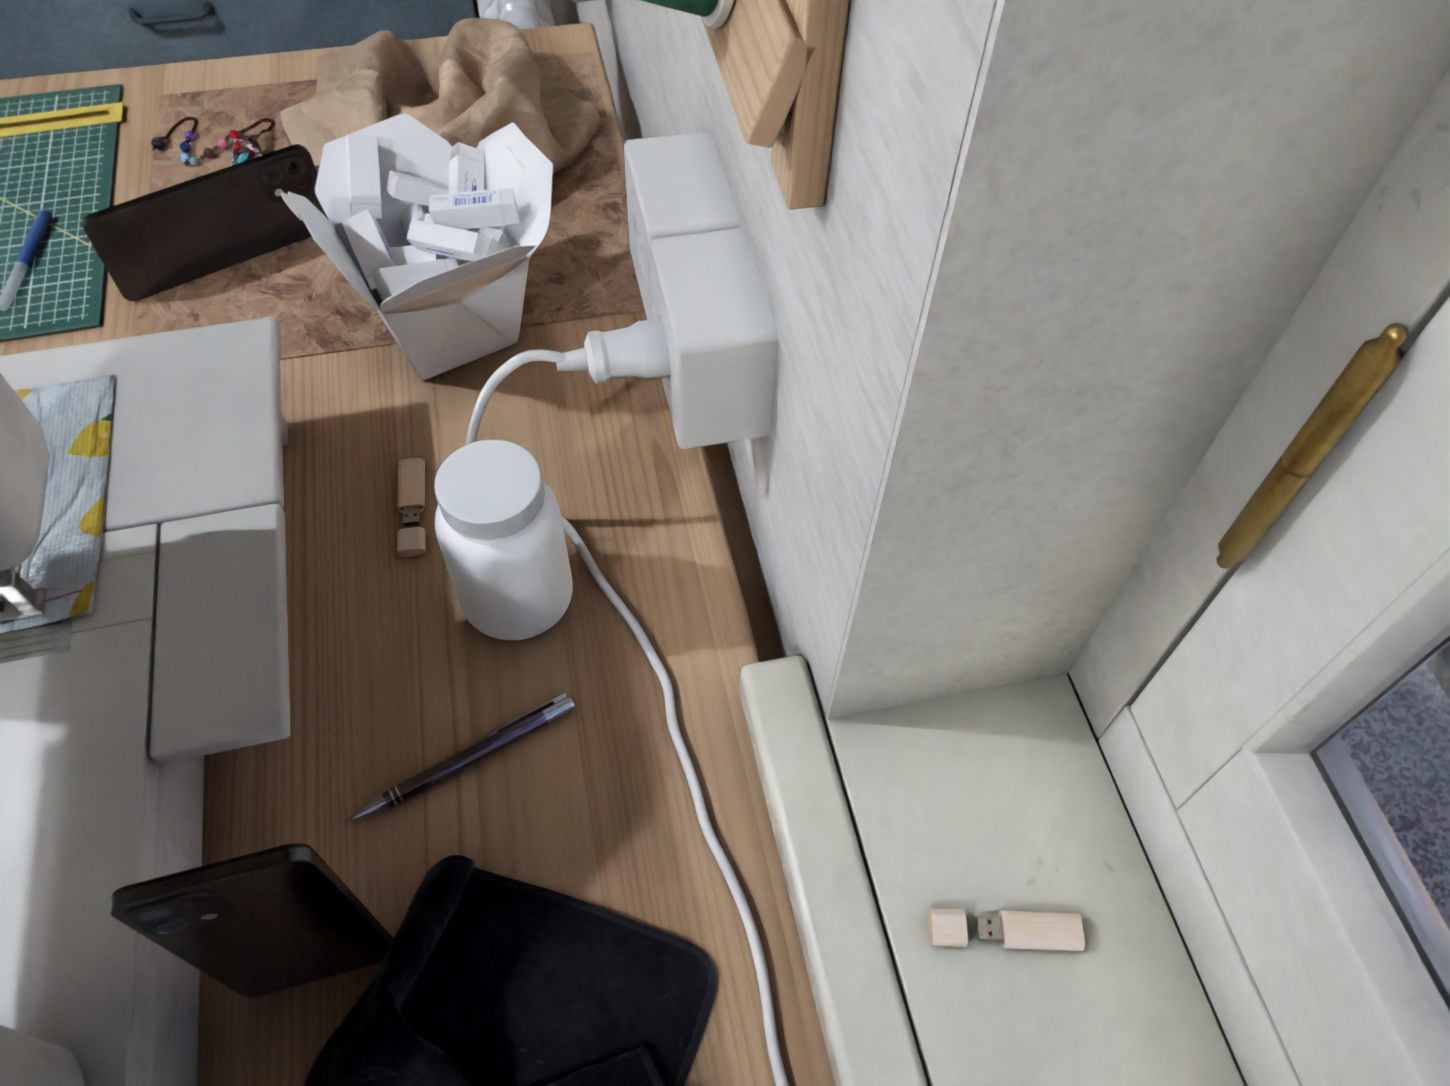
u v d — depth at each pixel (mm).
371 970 553
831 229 430
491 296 735
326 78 964
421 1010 540
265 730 531
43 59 2101
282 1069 527
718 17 415
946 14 290
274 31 2151
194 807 573
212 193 781
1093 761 583
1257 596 429
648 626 668
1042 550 486
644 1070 522
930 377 368
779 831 563
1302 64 292
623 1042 535
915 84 319
